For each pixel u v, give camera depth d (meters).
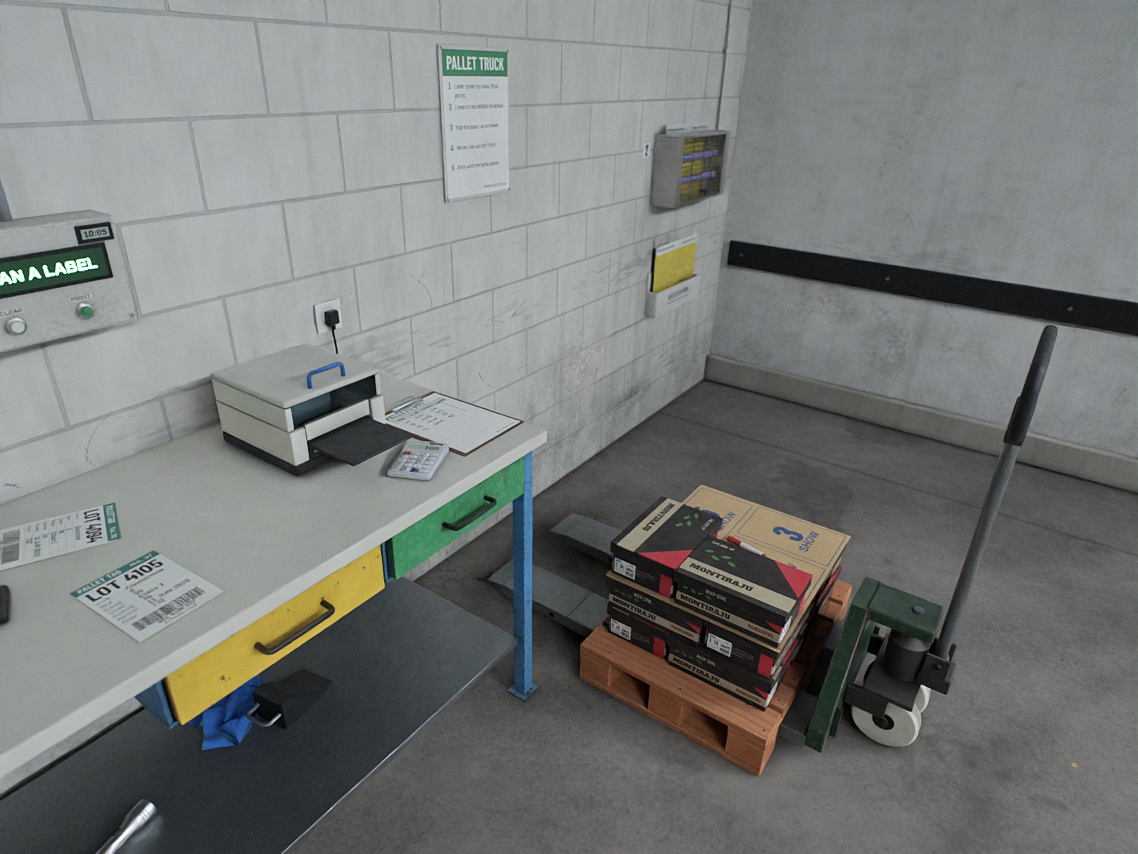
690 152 3.256
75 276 1.396
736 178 3.980
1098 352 3.302
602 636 2.234
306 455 1.582
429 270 2.300
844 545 2.299
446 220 2.301
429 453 1.660
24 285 1.332
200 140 1.609
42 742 0.980
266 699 1.778
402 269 2.205
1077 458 3.450
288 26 1.702
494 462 1.672
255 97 1.684
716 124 3.673
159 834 1.549
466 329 2.527
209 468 1.610
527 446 1.768
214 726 1.796
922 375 3.782
